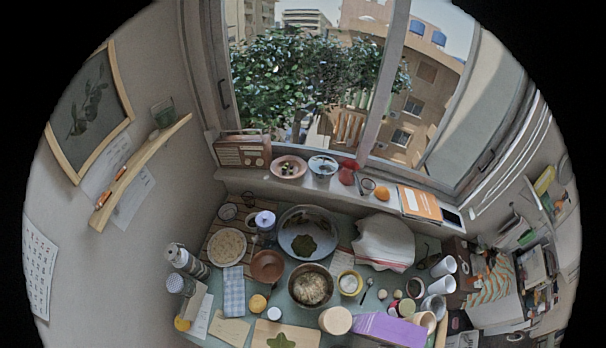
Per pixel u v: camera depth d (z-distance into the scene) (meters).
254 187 0.924
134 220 0.391
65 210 0.114
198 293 0.618
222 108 0.529
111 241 0.303
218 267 0.734
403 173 0.680
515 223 0.449
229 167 0.700
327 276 0.695
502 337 1.013
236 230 0.801
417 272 0.755
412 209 0.618
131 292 0.392
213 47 0.279
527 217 0.397
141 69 0.159
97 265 0.247
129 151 0.293
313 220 0.860
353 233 0.840
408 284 0.679
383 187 0.633
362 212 0.913
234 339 0.597
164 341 0.555
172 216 0.584
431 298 0.603
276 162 0.684
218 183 0.874
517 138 0.190
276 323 0.631
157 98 0.296
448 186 0.645
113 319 0.288
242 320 0.640
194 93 0.431
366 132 0.538
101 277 0.261
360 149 0.613
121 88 0.138
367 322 0.448
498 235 0.655
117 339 0.283
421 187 0.682
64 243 0.119
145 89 0.229
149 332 0.465
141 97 0.234
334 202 0.898
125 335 0.329
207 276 0.682
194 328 0.603
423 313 0.532
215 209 0.913
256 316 0.653
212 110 0.512
